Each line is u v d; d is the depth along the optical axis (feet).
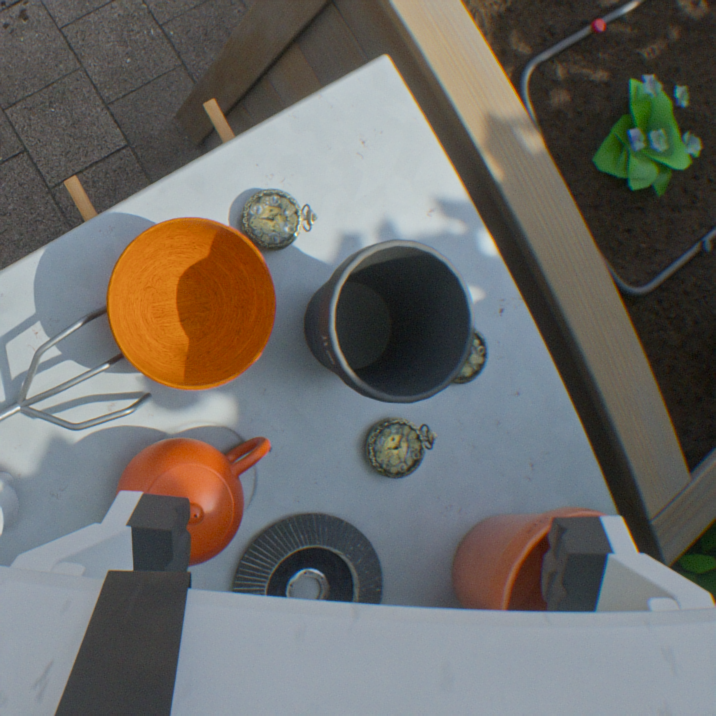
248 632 0.388
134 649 0.362
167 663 0.348
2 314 2.123
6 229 4.939
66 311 2.128
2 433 2.109
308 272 2.150
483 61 2.363
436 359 1.903
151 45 5.015
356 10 2.729
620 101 2.588
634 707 0.287
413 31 2.360
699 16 2.635
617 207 2.580
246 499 2.118
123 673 0.342
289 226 2.104
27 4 5.007
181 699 0.350
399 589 2.117
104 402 2.120
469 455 2.139
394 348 2.088
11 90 4.979
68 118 4.978
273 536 2.083
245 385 2.131
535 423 2.149
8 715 0.351
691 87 2.622
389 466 2.090
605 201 2.566
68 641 0.397
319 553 2.090
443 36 2.363
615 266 2.564
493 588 1.798
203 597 0.422
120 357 2.064
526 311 2.163
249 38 3.529
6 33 4.995
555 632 0.348
